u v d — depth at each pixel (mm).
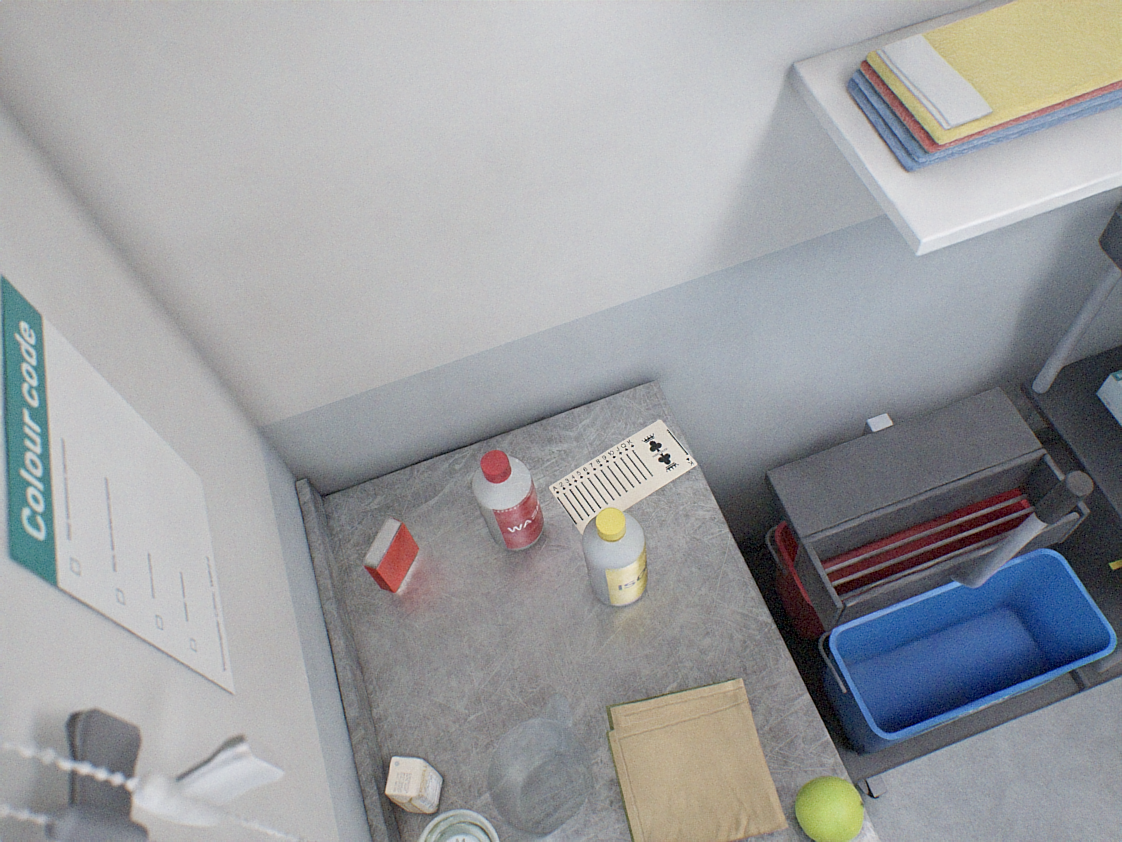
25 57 691
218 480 915
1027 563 1663
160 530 718
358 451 1264
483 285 1073
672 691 1118
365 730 1075
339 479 1305
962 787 1855
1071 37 866
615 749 1085
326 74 786
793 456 1777
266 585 952
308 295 991
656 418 1310
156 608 660
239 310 975
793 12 901
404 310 1062
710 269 1197
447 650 1169
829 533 1496
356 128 840
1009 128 851
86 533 594
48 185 742
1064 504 1123
